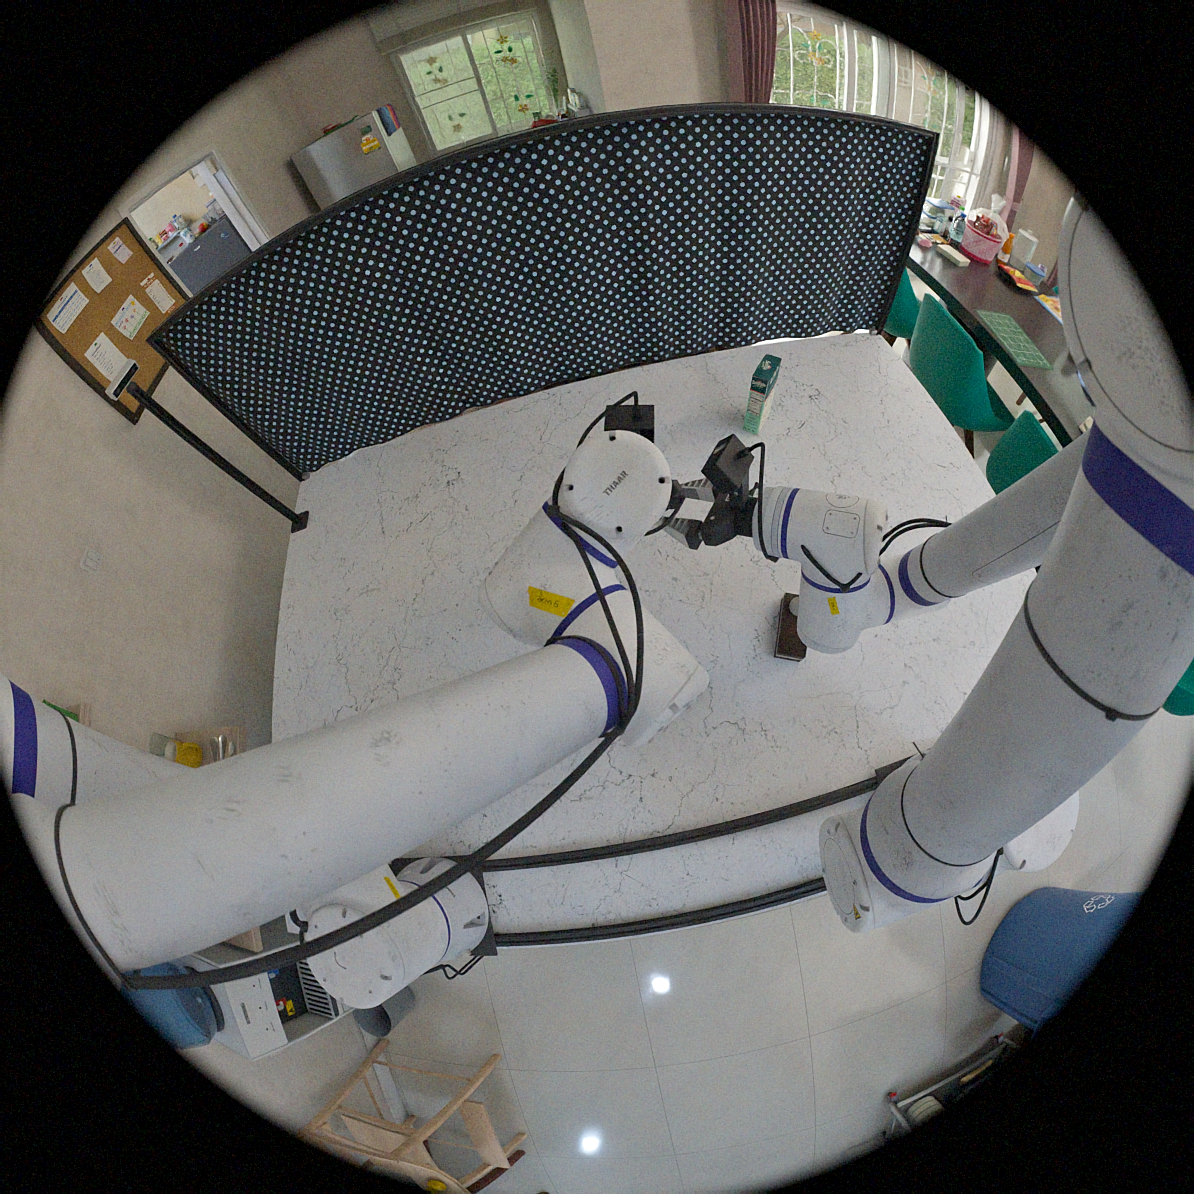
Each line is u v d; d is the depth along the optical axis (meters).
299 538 1.092
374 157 1.713
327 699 0.885
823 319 1.014
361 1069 0.937
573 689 0.295
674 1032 1.117
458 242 0.707
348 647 0.927
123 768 0.210
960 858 0.261
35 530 0.554
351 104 1.670
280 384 0.888
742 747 0.719
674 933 1.279
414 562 0.982
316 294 0.718
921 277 1.386
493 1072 1.106
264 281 0.638
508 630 0.420
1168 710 0.704
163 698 0.962
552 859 0.680
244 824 0.137
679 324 1.009
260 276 0.624
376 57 1.351
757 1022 1.082
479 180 0.604
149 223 1.416
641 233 0.760
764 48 0.938
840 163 0.595
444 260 0.742
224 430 1.382
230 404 0.882
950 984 0.953
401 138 1.899
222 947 0.684
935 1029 0.873
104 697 0.745
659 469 0.366
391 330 0.853
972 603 0.727
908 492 0.843
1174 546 0.074
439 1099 1.043
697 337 1.049
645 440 0.367
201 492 1.250
